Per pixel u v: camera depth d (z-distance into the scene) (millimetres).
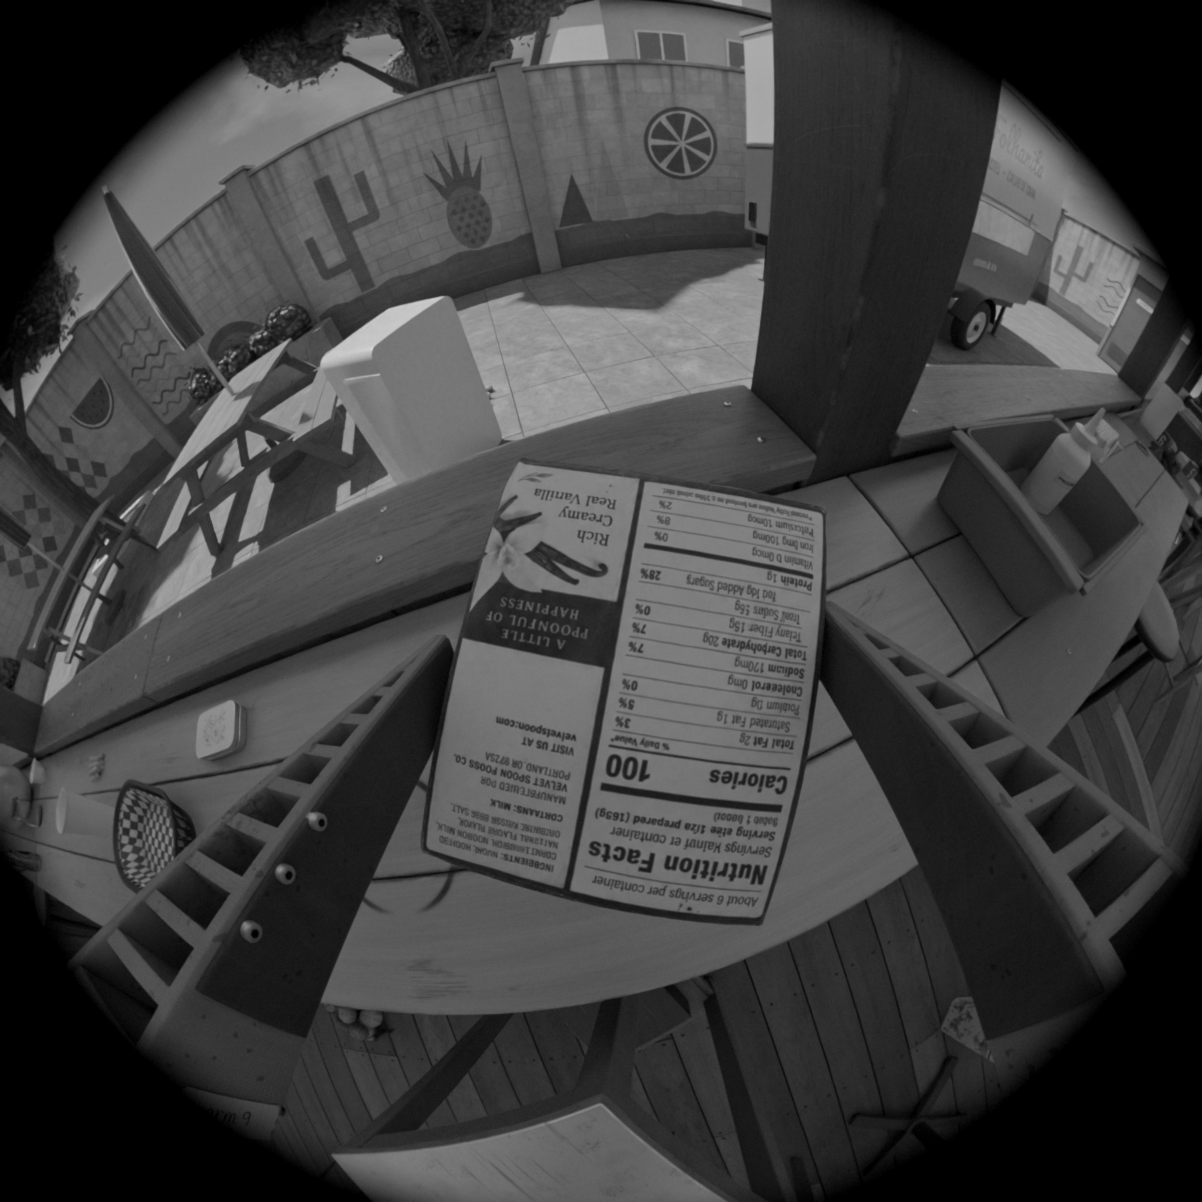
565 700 82
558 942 216
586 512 91
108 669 355
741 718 79
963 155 91
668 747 79
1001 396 405
